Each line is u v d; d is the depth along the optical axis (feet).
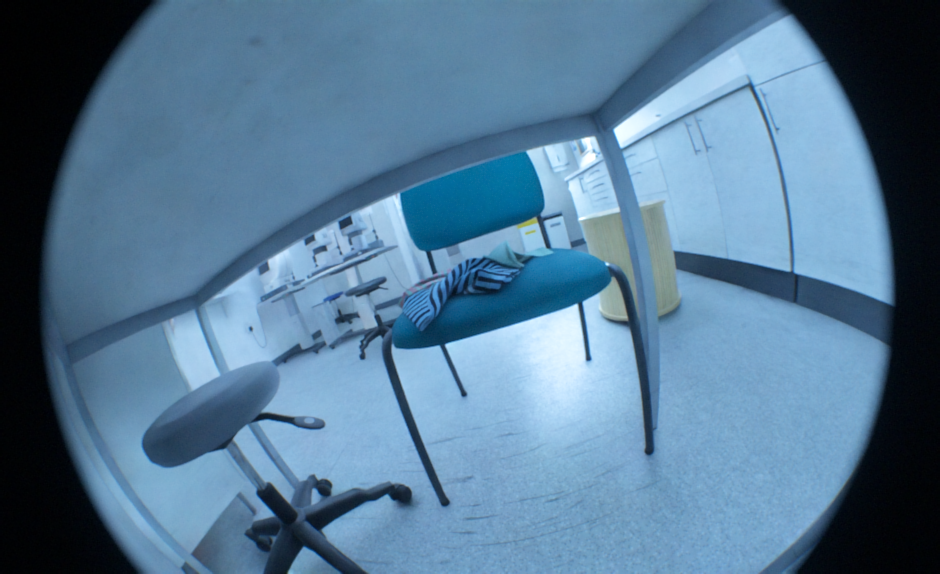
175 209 0.514
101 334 0.510
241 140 0.487
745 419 1.114
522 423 2.443
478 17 0.397
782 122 0.903
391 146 1.056
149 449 0.419
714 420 1.333
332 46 0.354
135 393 0.827
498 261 1.895
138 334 1.020
